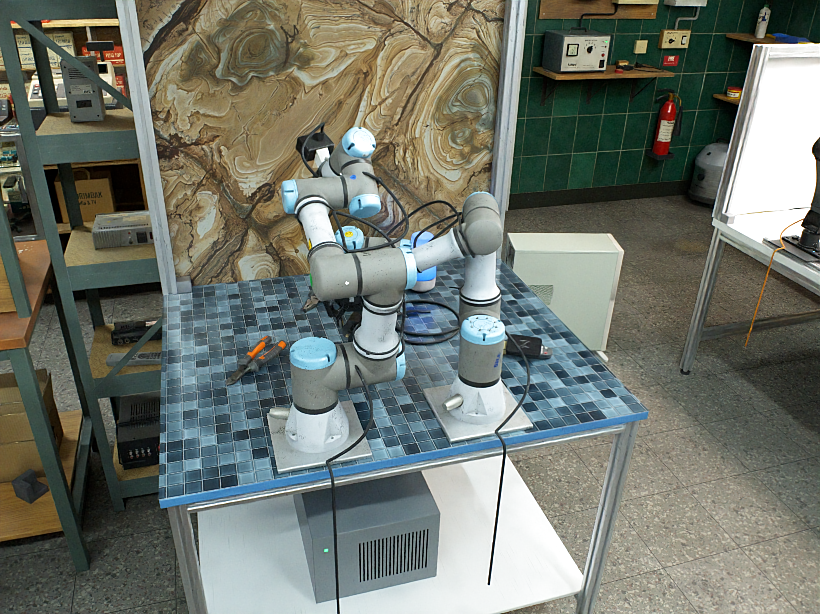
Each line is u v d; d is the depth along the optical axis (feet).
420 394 5.089
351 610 5.826
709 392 10.036
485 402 4.691
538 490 8.200
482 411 4.723
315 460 4.384
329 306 5.284
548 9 14.336
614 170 16.757
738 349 11.106
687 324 11.788
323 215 4.057
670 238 15.131
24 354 5.738
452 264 7.074
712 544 7.508
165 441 4.558
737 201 9.346
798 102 8.877
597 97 15.694
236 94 5.820
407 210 6.793
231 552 6.338
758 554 7.391
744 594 6.931
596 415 4.912
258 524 6.646
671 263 13.974
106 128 6.310
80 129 6.266
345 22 5.797
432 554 5.995
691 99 16.435
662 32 15.297
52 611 6.576
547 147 15.932
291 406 4.509
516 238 10.352
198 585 4.555
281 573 6.145
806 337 11.489
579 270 10.156
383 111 6.254
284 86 5.902
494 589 6.046
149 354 7.343
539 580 6.140
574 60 14.096
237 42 5.629
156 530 7.514
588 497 8.113
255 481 4.251
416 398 5.045
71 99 6.353
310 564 5.926
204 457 4.431
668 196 17.580
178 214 6.160
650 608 6.773
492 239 4.268
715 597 6.896
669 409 9.656
